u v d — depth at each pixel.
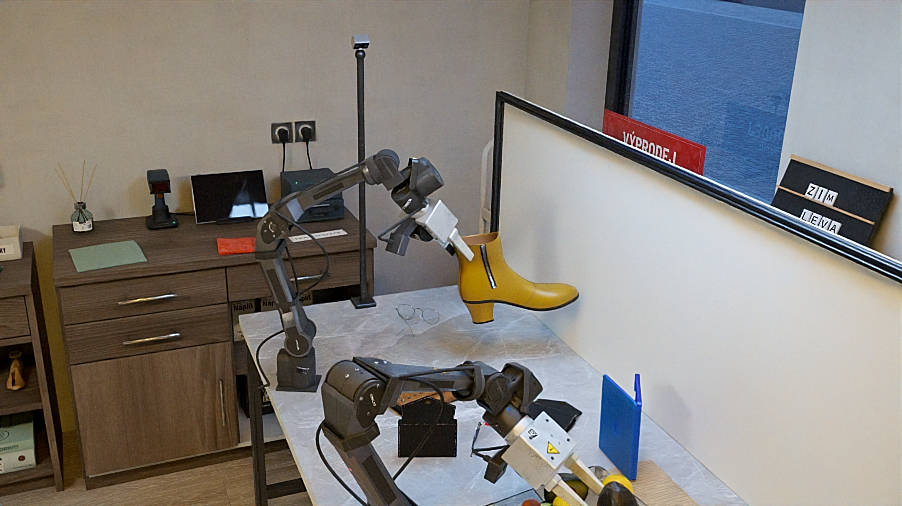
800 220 1.478
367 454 1.303
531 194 2.397
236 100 3.092
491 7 3.348
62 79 2.851
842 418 1.443
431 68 3.336
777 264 1.543
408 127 3.381
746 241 1.611
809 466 1.526
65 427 3.250
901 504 1.351
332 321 2.401
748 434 1.668
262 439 2.537
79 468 3.044
